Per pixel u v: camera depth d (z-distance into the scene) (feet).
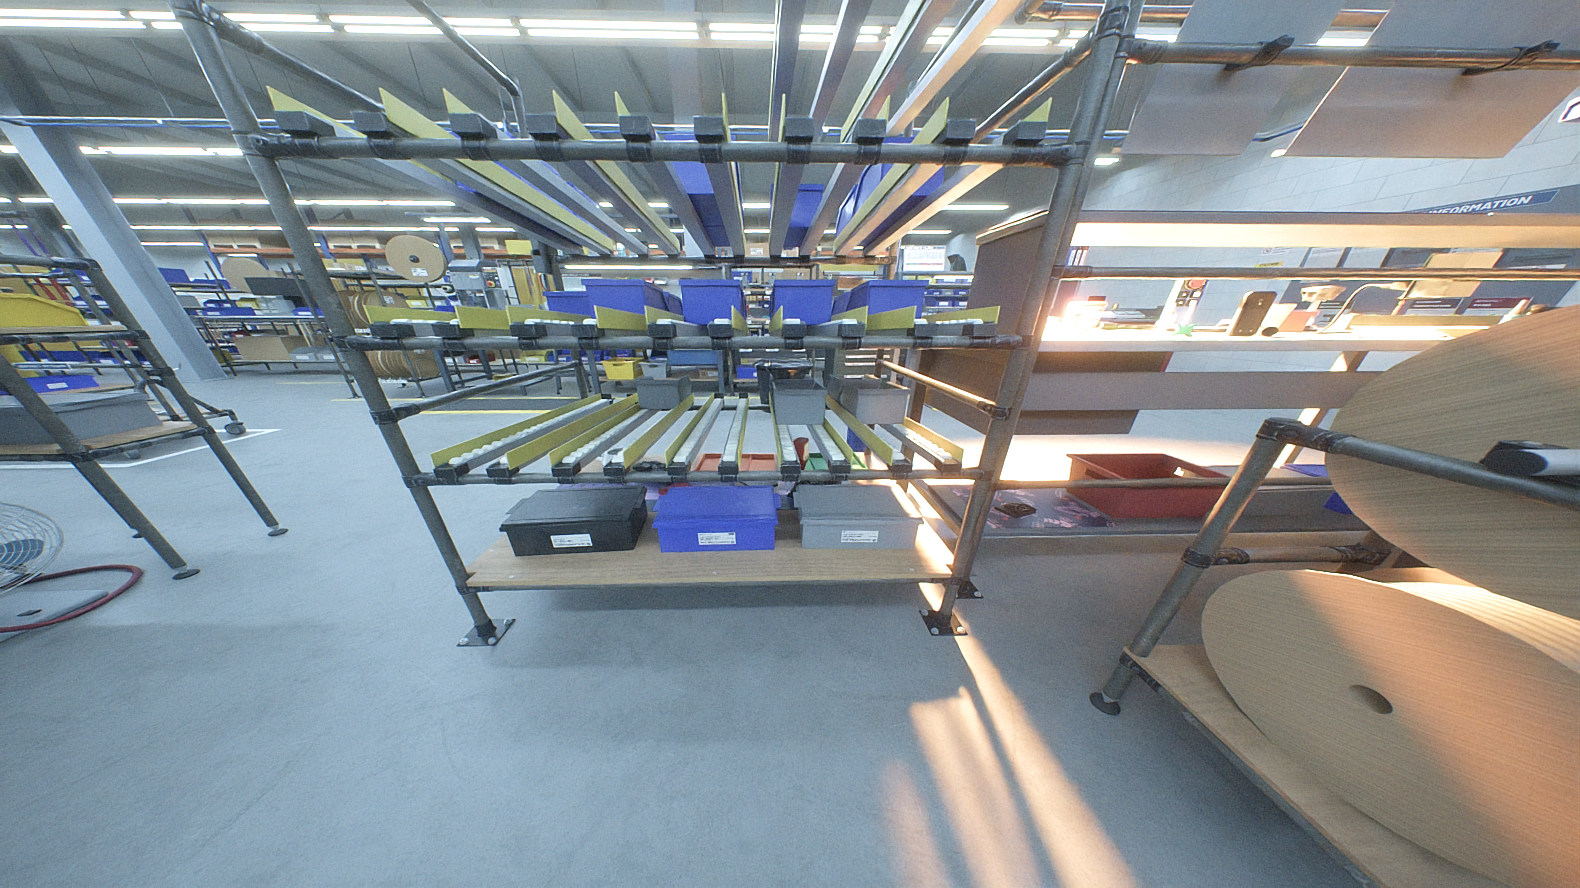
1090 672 2.943
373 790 2.215
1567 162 7.806
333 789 2.220
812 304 3.176
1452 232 2.771
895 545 3.380
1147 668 2.345
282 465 6.921
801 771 2.307
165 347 14.527
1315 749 1.787
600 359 17.158
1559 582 1.235
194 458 7.252
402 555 4.358
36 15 8.504
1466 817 1.404
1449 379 1.426
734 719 2.602
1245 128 2.431
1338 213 2.515
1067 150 1.872
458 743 2.457
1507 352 1.315
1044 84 2.087
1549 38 2.188
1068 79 20.563
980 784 2.244
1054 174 21.623
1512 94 2.351
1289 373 3.171
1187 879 1.868
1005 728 2.546
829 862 1.925
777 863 1.922
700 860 1.932
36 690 2.800
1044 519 4.055
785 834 2.029
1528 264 8.195
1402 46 2.083
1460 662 1.412
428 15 2.776
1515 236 2.915
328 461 7.107
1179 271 2.544
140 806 2.143
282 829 2.048
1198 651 2.454
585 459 2.771
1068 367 3.507
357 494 5.818
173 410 7.617
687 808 2.135
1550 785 1.253
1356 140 2.488
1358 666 1.654
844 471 2.616
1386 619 1.578
